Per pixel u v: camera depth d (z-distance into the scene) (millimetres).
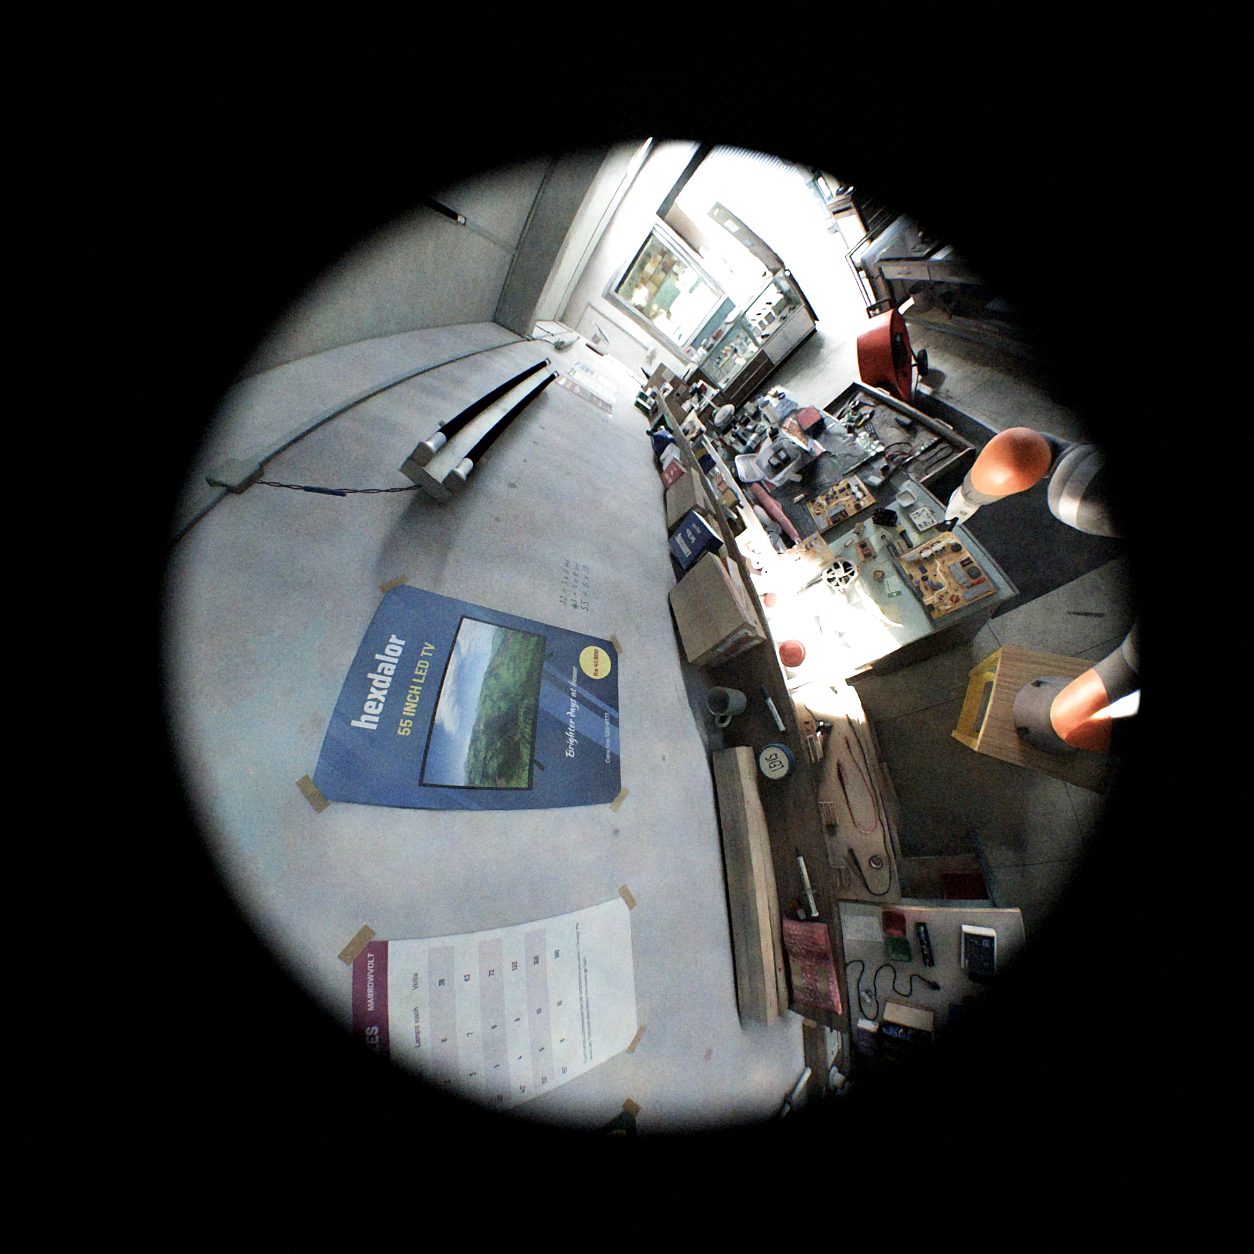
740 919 389
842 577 978
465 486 492
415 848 218
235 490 166
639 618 668
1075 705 198
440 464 376
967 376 846
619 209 1399
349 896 148
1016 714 422
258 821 118
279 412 229
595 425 1117
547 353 1339
